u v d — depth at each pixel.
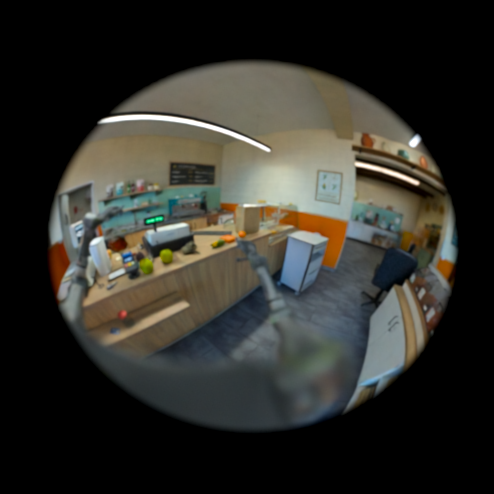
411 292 0.570
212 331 1.188
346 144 1.417
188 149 2.332
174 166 2.280
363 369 0.467
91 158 0.626
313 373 0.086
